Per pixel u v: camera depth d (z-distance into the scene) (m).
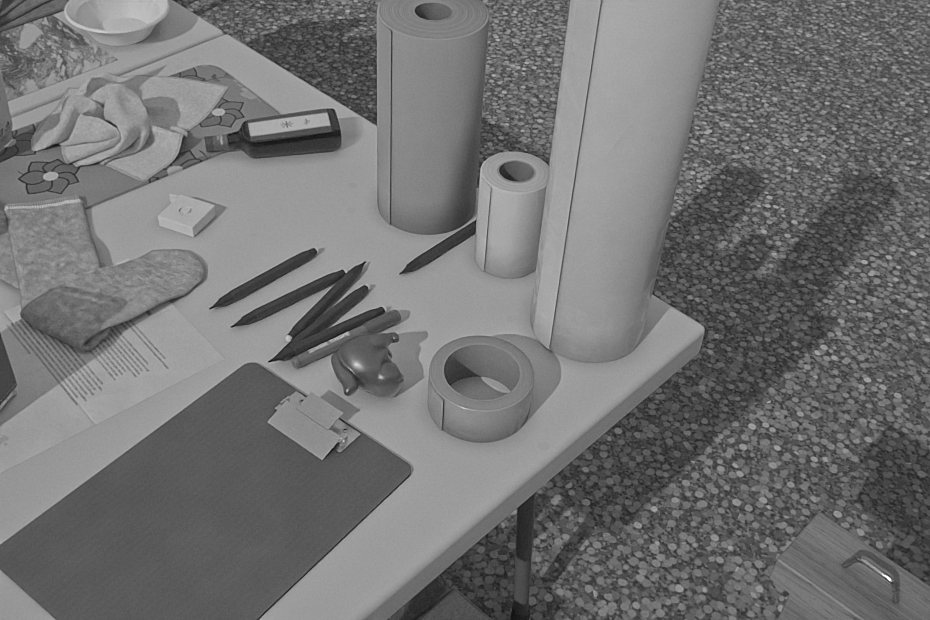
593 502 1.973
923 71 3.206
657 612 1.813
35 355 1.144
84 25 1.624
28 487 1.020
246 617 0.929
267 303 1.205
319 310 1.205
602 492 1.991
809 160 2.831
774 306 2.399
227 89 1.539
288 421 1.087
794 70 3.172
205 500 1.016
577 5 0.944
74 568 0.955
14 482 1.023
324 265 1.277
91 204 1.330
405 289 1.254
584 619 1.795
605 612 1.807
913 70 3.208
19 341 1.158
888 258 2.547
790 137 2.907
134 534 0.984
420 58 1.166
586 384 1.158
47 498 1.012
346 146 1.460
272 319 1.205
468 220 1.352
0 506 1.003
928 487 2.045
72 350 1.152
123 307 1.180
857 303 2.422
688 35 0.925
